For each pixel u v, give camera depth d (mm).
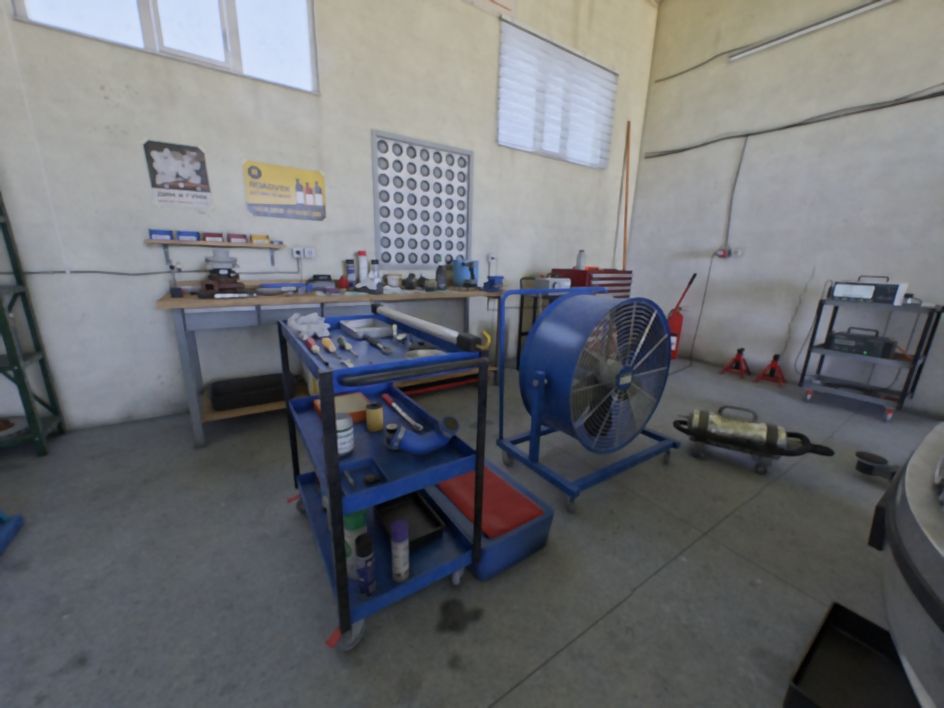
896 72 2866
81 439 2187
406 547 1128
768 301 3714
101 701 925
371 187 2950
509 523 1352
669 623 1167
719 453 2233
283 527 1530
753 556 1447
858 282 2844
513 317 4089
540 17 3445
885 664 1061
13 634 1079
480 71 3238
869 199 3062
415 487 1028
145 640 1072
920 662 656
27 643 1055
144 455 2036
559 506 1709
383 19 2731
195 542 1438
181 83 2214
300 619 1147
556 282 3111
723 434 2081
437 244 3420
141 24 2111
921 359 2746
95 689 950
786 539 1542
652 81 4409
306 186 2693
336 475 875
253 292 2374
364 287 2494
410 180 3155
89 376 2278
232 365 2691
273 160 2551
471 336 1004
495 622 1155
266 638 1087
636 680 1005
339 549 925
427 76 2998
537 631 1130
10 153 1919
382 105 2859
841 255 3239
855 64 3039
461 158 3378
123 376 2367
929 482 856
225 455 2058
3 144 1900
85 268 2164
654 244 4620
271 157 2541
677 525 1607
